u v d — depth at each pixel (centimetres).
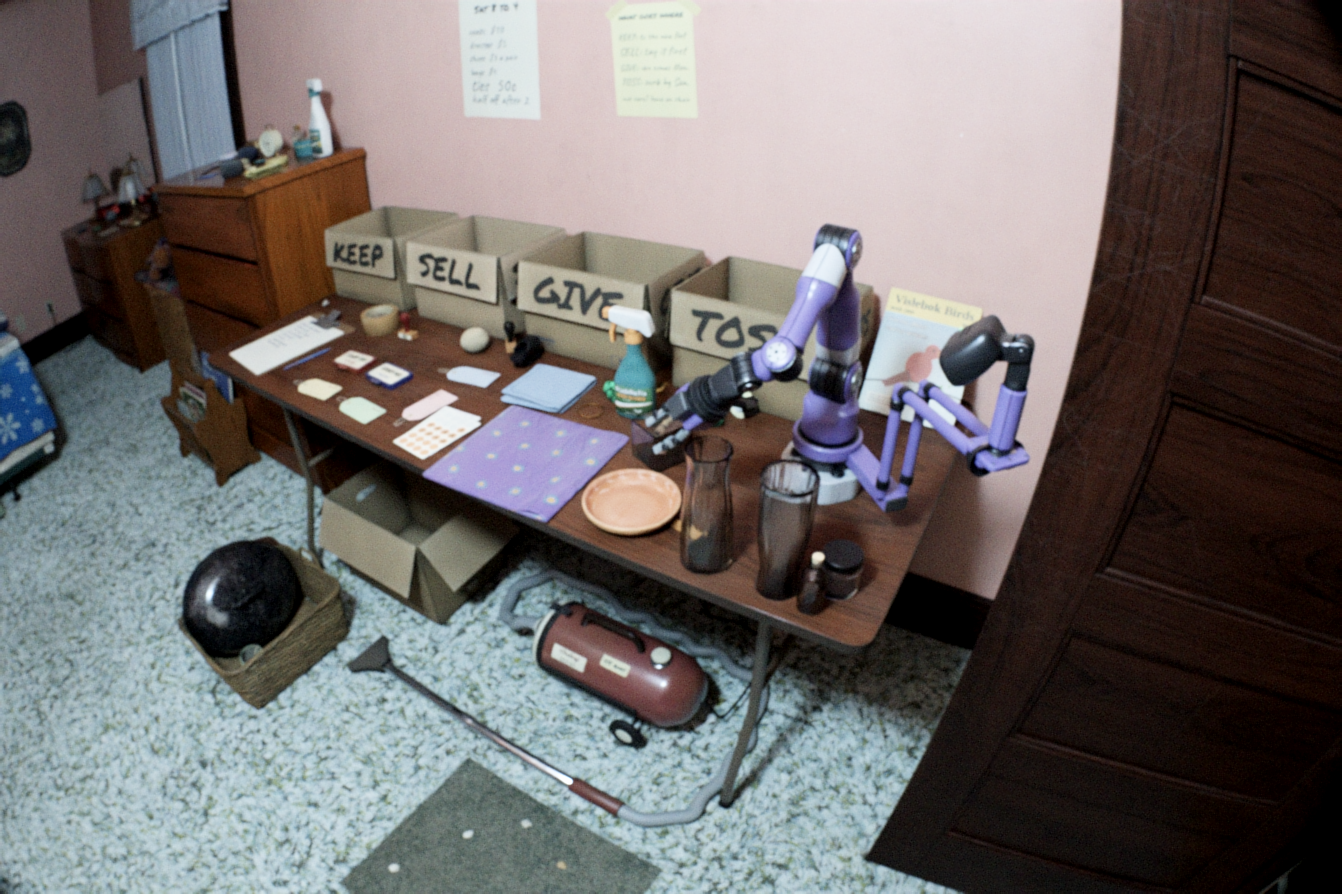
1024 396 70.5
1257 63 39.2
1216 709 69.3
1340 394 46.0
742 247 164.0
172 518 233.5
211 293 229.4
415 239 183.7
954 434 81.5
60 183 347.1
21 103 297.3
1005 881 107.5
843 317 104.7
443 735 162.5
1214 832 74.6
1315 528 53.3
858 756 153.9
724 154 154.8
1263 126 42.5
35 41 286.9
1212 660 66.6
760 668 125.4
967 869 111.7
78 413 306.8
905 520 115.4
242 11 222.7
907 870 121.9
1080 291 123.9
